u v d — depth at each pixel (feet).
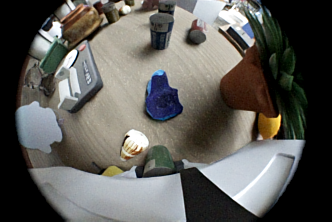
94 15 0.243
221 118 0.430
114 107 0.397
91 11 0.194
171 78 0.421
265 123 0.331
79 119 0.377
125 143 0.310
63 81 0.288
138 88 0.409
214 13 1.507
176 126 0.412
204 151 0.415
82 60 0.322
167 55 0.426
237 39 1.671
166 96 0.340
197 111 0.422
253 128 0.452
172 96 0.342
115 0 0.385
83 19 0.195
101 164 0.374
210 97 0.430
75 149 0.362
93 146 0.377
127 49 0.414
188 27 0.452
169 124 0.410
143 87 0.410
